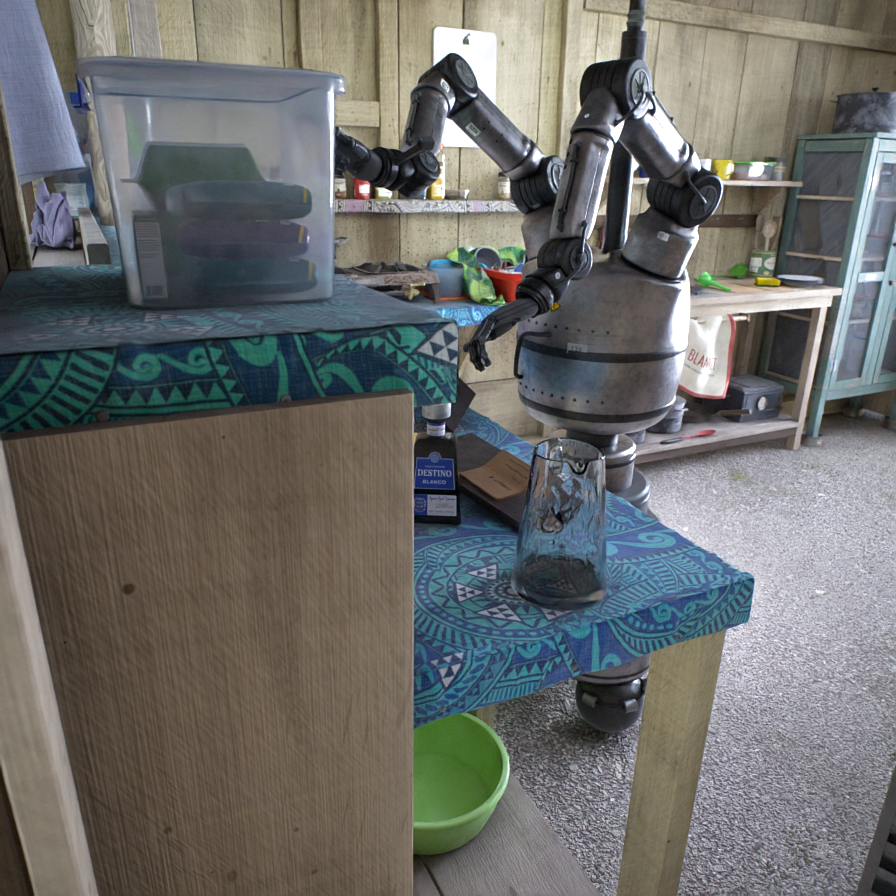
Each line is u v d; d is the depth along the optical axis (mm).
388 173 1229
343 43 2648
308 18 2535
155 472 538
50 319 599
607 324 1512
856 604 2436
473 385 3345
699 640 950
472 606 859
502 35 2895
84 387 514
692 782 1052
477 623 828
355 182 2770
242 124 2591
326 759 699
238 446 559
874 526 2991
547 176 1614
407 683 712
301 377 579
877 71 3829
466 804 1526
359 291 769
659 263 1489
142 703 594
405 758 745
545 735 1839
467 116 1502
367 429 603
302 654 647
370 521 633
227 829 675
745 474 3491
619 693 1767
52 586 532
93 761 592
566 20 2952
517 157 1585
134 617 567
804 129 3741
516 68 2965
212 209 655
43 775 407
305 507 601
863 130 3469
